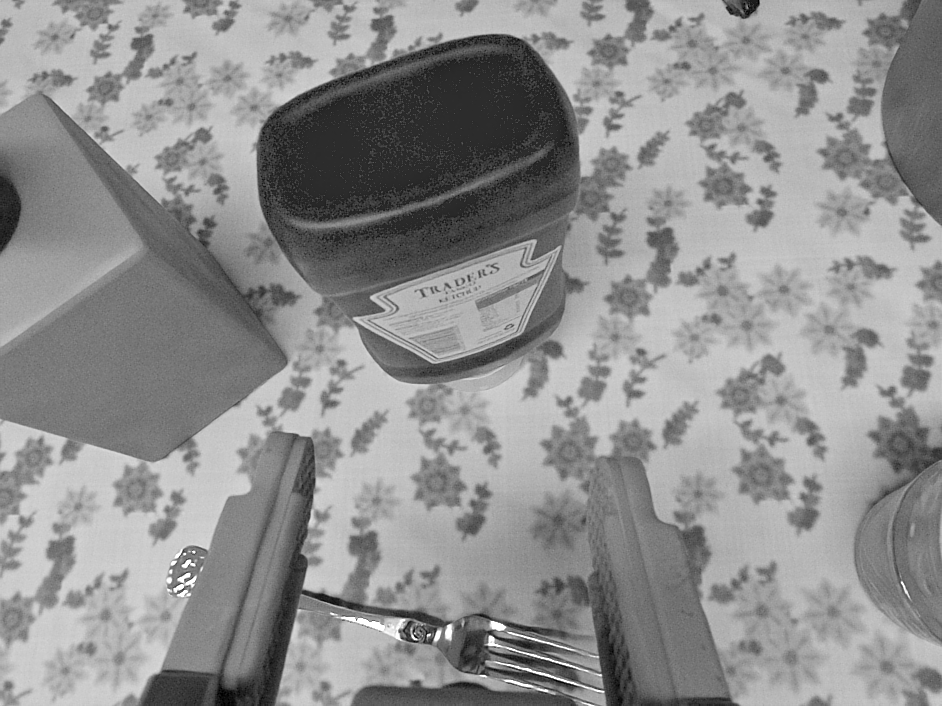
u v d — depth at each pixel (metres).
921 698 0.267
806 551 0.286
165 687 0.122
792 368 0.309
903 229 0.324
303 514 0.181
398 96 0.174
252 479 0.317
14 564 0.315
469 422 0.315
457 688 0.097
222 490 0.316
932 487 0.220
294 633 0.295
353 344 0.332
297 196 0.167
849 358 0.308
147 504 0.318
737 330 0.317
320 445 0.318
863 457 0.295
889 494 0.273
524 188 0.168
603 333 0.322
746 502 0.294
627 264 0.331
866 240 0.324
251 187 0.363
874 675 0.271
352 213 0.164
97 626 0.304
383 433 0.317
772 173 0.338
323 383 0.327
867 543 0.264
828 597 0.281
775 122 0.346
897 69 0.325
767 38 0.361
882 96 0.345
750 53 0.359
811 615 0.279
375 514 0.307
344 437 0.319
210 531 0.311
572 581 0.291
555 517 0.300
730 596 0.284
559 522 0.299
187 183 0.367
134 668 0.297
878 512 0.264
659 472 0.301
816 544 0.287
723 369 0.312
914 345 0.307
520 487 0.305
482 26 0.380
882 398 0.302
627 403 0.311
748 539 0.290
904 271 0.318
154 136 0.378
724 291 0.323
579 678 0.280
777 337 0.314
